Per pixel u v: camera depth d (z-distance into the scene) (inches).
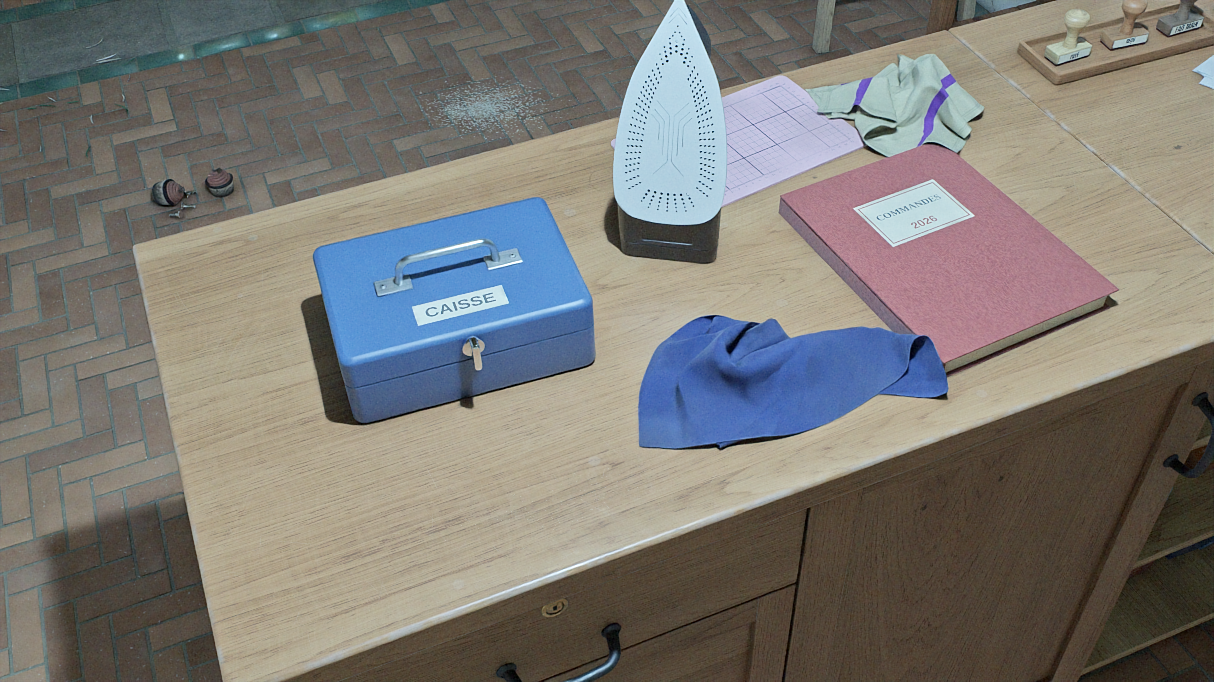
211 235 54.96
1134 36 62.91
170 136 122.80
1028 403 46.58
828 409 46.35
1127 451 55.43
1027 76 62.17
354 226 55.15
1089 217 54.19
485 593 41.17
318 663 39.54
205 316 51.21
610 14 137.43
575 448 45.56
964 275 50.20
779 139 58.72
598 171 57.55
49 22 139.24
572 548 42.37
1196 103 60.09
